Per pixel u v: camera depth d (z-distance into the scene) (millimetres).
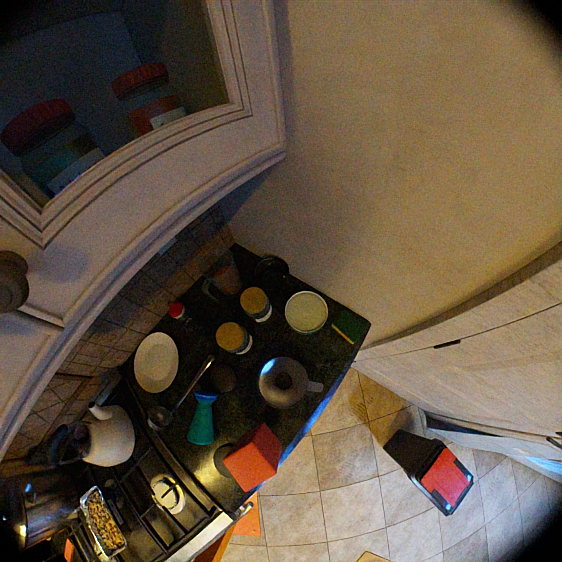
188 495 223
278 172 298
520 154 54
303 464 780
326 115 165
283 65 134
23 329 55
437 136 104
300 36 96
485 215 113
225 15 56
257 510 591
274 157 238
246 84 112
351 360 431
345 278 414
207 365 445
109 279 125
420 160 135
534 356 116
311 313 499
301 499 627
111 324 392
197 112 107
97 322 349
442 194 141
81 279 90
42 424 203
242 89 114
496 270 131
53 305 74
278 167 288
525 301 100
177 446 326
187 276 595
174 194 131
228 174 161
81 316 111
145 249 152
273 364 411
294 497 641
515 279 106
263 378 393
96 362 373
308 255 450
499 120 53
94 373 373
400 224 213
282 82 155
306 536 447
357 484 631
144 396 412
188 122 103
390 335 453
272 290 530
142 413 385
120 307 405
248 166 204
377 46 74
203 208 189
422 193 159
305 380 373
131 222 111
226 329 398
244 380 434
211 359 452
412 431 754
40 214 53
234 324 403
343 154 196
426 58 59
